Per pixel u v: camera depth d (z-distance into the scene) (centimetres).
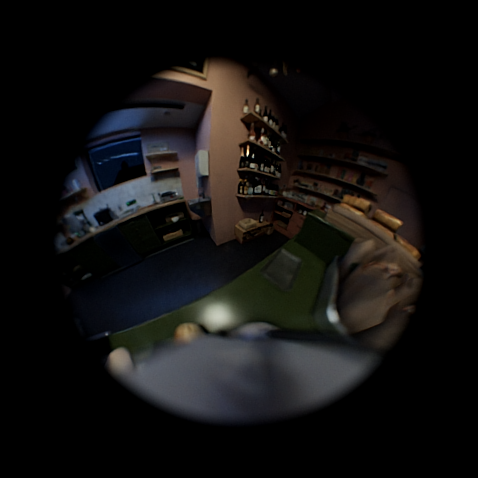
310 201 163.5
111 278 57.0
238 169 97.1
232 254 147.5
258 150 89.0
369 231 10.8
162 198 98.7
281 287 17.8
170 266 112.1
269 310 14.7
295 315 13.2
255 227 162.4
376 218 9.8
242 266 129.0
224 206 126.1
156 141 55.2
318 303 13.2
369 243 8.1
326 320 8.3
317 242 26.7
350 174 63.4
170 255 129.8
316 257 28.0
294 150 128.4
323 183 122.1
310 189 140.3
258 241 181.6
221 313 13.9
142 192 88.8
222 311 14.2
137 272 86.7
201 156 68.5
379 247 8.1
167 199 105.2
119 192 57.4
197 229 180.9
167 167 95.7
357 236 14.0
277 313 14.0
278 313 14.0
